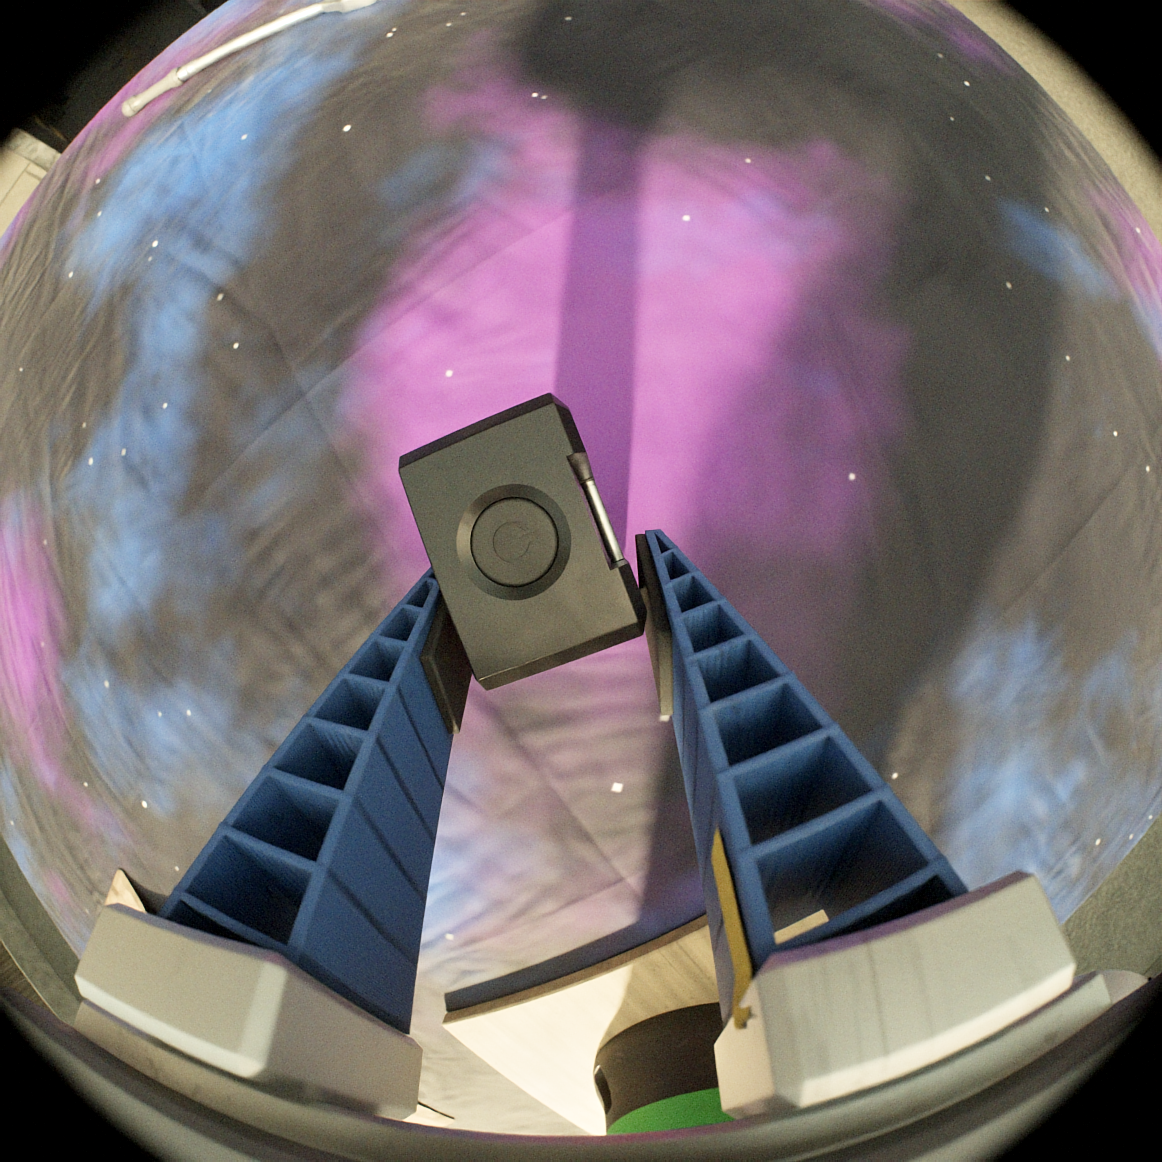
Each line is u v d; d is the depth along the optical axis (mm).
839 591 251
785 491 250
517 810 268
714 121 238
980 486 241
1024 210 222
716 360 249
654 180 244
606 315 251
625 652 260
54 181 278
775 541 252
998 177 222
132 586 281
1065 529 236
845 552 249
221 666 278
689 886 264
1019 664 244
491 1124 291
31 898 1487
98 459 280
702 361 249
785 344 246
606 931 270
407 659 72
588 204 248
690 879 264
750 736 61
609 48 238
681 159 242
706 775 53
